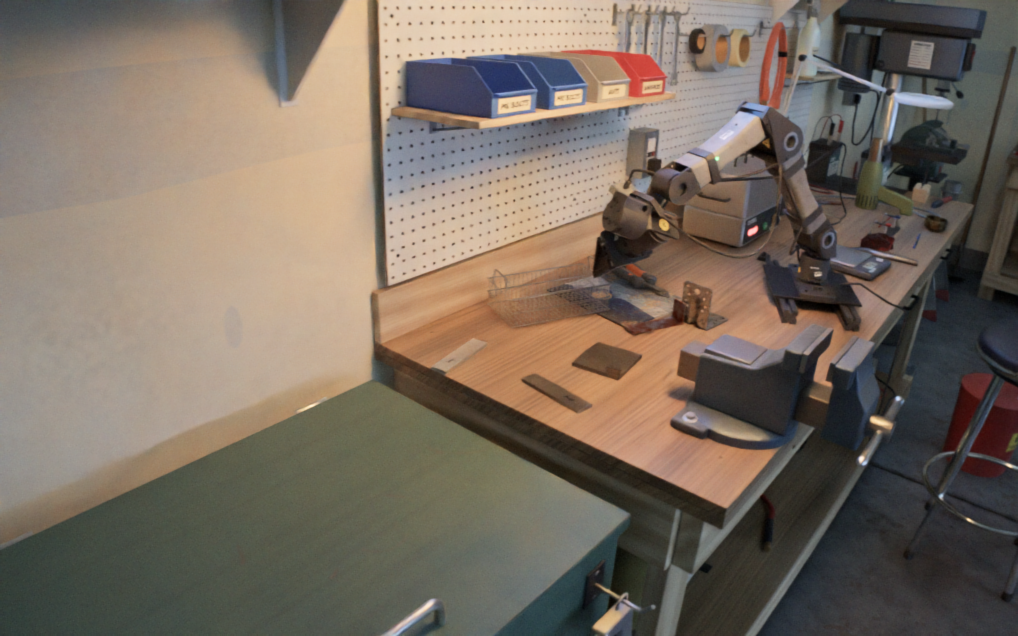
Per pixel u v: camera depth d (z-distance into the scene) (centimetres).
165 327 98.9
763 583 168.5
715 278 163.7
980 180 413.0
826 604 188.8
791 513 192.7
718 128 209.3
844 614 185.1
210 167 96.8
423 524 88.4
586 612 91.2
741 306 149.2
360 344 129.3
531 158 146.4
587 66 134.5
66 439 91.6
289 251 111.6
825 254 145.1
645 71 141.6
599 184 168.6
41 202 80.7
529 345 131.0
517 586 79.1
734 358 103.2
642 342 132.9
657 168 173.3
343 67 108.4
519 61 115.3
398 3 109.4
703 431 103.2
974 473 241.6
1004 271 387.2
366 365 132.0
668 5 168.7
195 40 89.3
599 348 128.6
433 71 109.8
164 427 103.2
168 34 86.3
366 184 119.3
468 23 121.9
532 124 143.8
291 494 92.9
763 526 188.0
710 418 105.2
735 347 106.3
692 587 167.9
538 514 90.6
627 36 152.4
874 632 178.7
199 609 73.9
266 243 107.8
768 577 170.4
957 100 422.1
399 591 77.9
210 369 106.7
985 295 398.0
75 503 95.1
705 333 136.8
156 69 86.6
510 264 152.4
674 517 98.8
